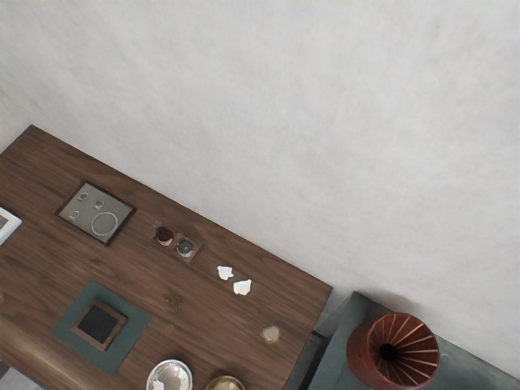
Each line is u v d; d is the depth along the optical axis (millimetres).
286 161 553
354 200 545
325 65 365
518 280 499
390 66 329
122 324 887
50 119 1016
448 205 445
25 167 1087
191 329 896
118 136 846
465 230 468
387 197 495
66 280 950
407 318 687
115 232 981
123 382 852
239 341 884
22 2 574
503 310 588
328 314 1213
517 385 789
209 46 431
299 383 1036
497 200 397
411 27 291
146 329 898
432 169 408
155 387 838
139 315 909
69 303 926
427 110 347
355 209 565
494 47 273
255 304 918
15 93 984
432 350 668
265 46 386
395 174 447
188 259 935
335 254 756
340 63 354
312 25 336
